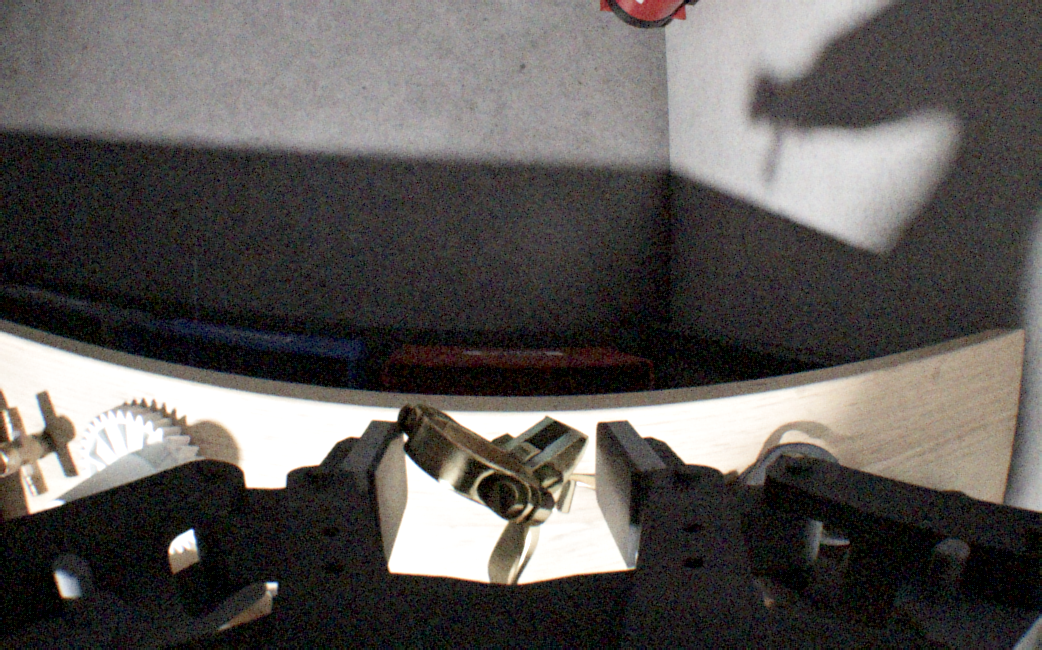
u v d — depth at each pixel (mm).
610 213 1220
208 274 1046
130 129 1066
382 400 270
